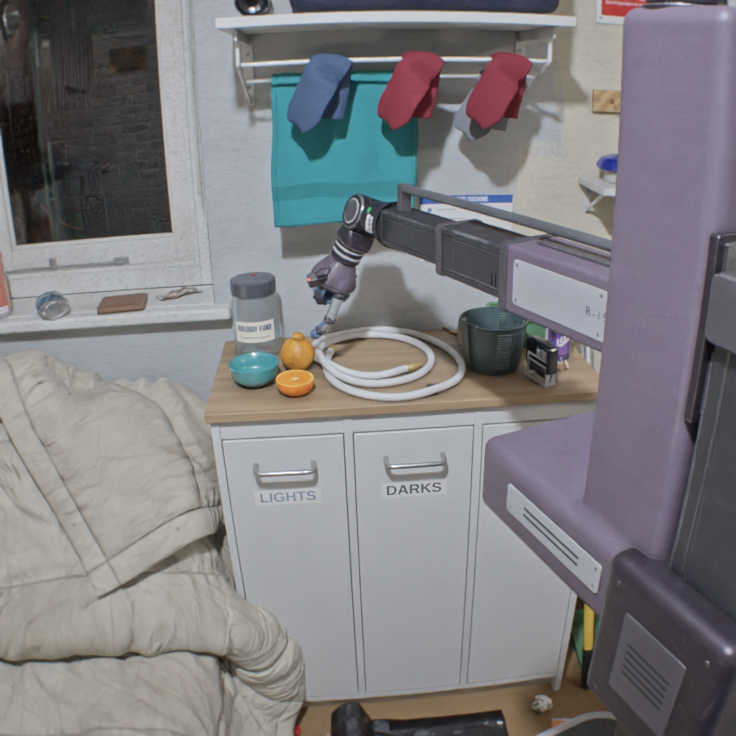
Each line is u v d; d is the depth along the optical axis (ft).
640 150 1.605
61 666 4.058
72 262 5.585
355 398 4.401
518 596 5.089
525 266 2.930
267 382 4.517
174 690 4.015
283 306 5.344
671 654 1.657
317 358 4.781
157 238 5.616
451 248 3.414
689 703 1.610
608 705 1.951
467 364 4.764
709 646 1.535
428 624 5.106
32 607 4.026
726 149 1.394
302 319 5.399
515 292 3.025
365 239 4.330
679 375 1.627
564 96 4.925
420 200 5.127
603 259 2.748
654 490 1.772
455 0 3.851
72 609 4.052
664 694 1.695
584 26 4.732
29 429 4.193
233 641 4.425
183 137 5.304
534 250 2.910
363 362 4.910
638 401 1.781
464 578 4.961
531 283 2.921
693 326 1.564
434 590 4.977
